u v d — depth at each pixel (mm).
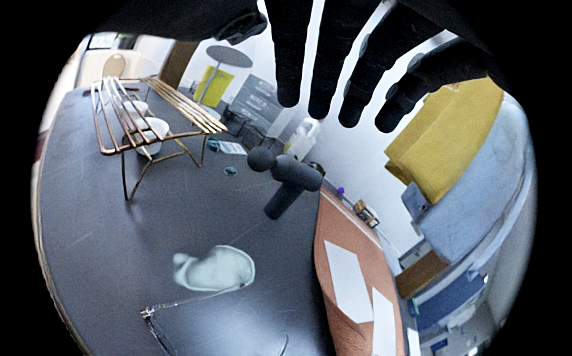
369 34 51
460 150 129
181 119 367
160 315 81
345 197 883
